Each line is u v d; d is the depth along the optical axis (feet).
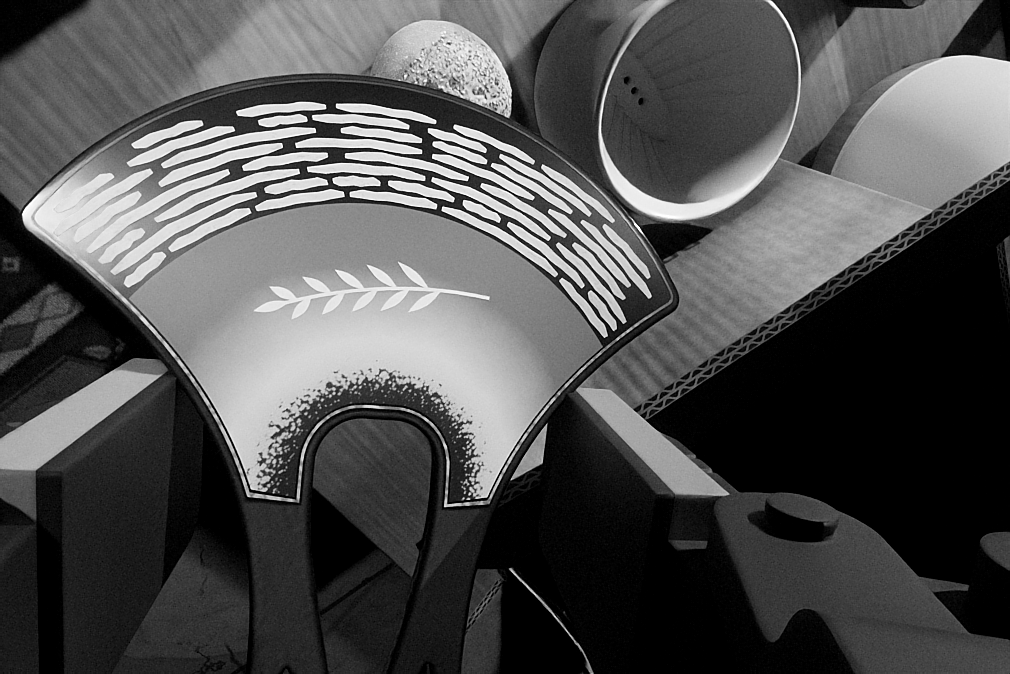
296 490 0.240
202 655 4.673
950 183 1.196
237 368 0.242
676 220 1.194
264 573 0.235
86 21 1.040
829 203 1.152
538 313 0.281
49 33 1.032
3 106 1.053
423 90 0.306
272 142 0.271
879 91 1.366
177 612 4.461
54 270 3.368
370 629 5.044
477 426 0.263
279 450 0.241
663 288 0.304
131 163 0.250
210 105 0.269
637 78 1.316
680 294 1.134
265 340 0.246
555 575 0.272
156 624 4.451
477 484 0.259
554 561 0.275
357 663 5.151
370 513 1.596
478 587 1.805
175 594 4.397
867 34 1.460
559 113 1.312
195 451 0.268
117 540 0.191
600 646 0.215
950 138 1.209
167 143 0.257
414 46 1.119
